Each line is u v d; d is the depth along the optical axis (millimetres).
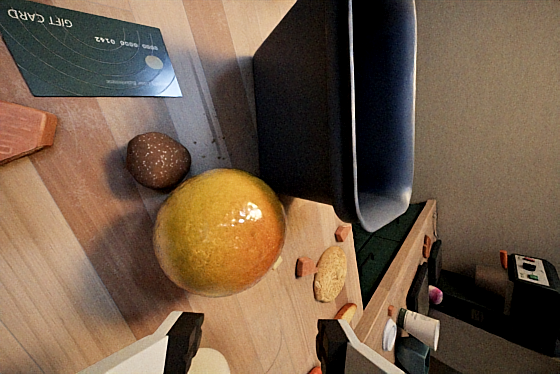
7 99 106
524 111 775
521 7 700
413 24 178
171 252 102
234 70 199
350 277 402
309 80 146
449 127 958
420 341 654
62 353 125
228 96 196
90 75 127
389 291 591
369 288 635
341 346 79
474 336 765
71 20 120
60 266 122
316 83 140
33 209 114
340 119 115
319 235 318
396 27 181
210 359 163
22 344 113
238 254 104
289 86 165
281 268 260
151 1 149
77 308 128
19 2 107
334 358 78
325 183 141
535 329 770
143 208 151
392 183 198
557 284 720
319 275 309
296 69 157
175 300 170
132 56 141
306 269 280
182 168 143
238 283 111
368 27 189
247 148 214
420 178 1129
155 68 151
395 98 189
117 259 142
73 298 127
